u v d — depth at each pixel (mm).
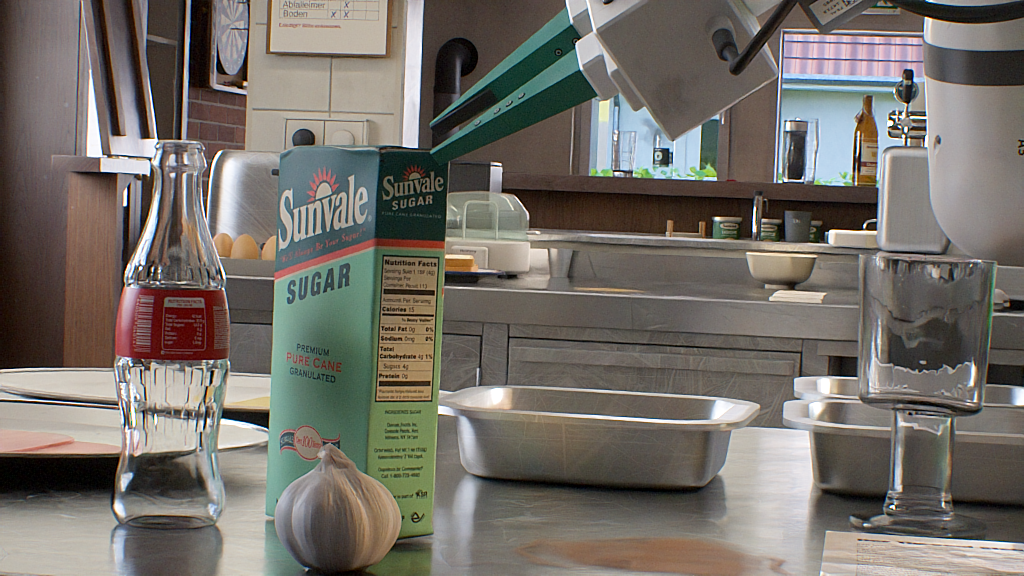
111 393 1445
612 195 5806
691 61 817
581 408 1243
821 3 832
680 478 1106
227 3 8771
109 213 6065
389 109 3637
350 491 826
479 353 3044
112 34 6003
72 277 6093
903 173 3215
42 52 6420
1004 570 904
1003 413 1228
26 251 6454
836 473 1119
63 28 6405
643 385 3003
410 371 907
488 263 3366
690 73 819
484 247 3357
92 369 1486
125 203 6862
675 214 5777
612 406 1239
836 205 5699
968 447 1102
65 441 1160
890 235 3222
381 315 897
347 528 818
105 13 5967
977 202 1300
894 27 11501
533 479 1123
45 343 6454
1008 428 1227
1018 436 1087
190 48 8510
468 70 11923
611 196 5806
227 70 8817
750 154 11673
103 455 1038
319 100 3658
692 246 3542
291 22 3641
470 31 11925
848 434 1097
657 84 821
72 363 6103
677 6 806
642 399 1236
